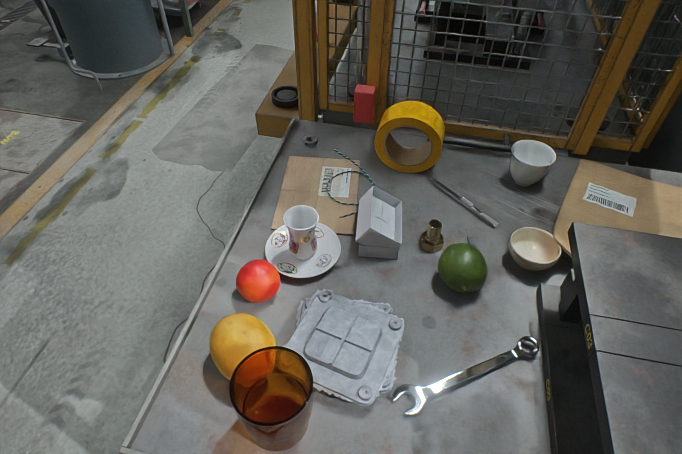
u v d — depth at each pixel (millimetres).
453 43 1121
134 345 1532
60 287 1685
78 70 2537
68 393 1419
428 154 784
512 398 543
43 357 1498
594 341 442
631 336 446
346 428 517
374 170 821
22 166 2146
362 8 847
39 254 1789
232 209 1971
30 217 1922
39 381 1443
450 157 849
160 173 2123
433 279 659
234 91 2611
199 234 1871
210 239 1854
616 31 704
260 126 1075
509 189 792
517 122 929
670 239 533
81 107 2480
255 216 739
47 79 2670
